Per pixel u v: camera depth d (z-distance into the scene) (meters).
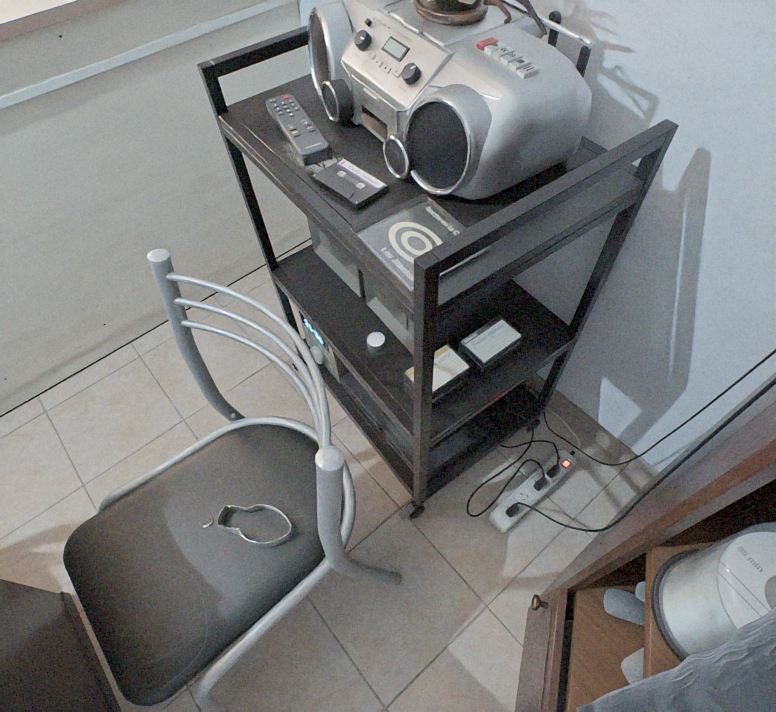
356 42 0.709
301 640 1.122
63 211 1.222
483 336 0.983
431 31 0.668
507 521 1.214
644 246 0.889
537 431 1.381
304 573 0.779
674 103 0.714
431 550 1.218
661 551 0.577
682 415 1.055
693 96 0.690
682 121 0.719
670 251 0.854
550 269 1.113
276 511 0.820
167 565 0.780
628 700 0.475
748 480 0.394
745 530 0.586
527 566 1.189
